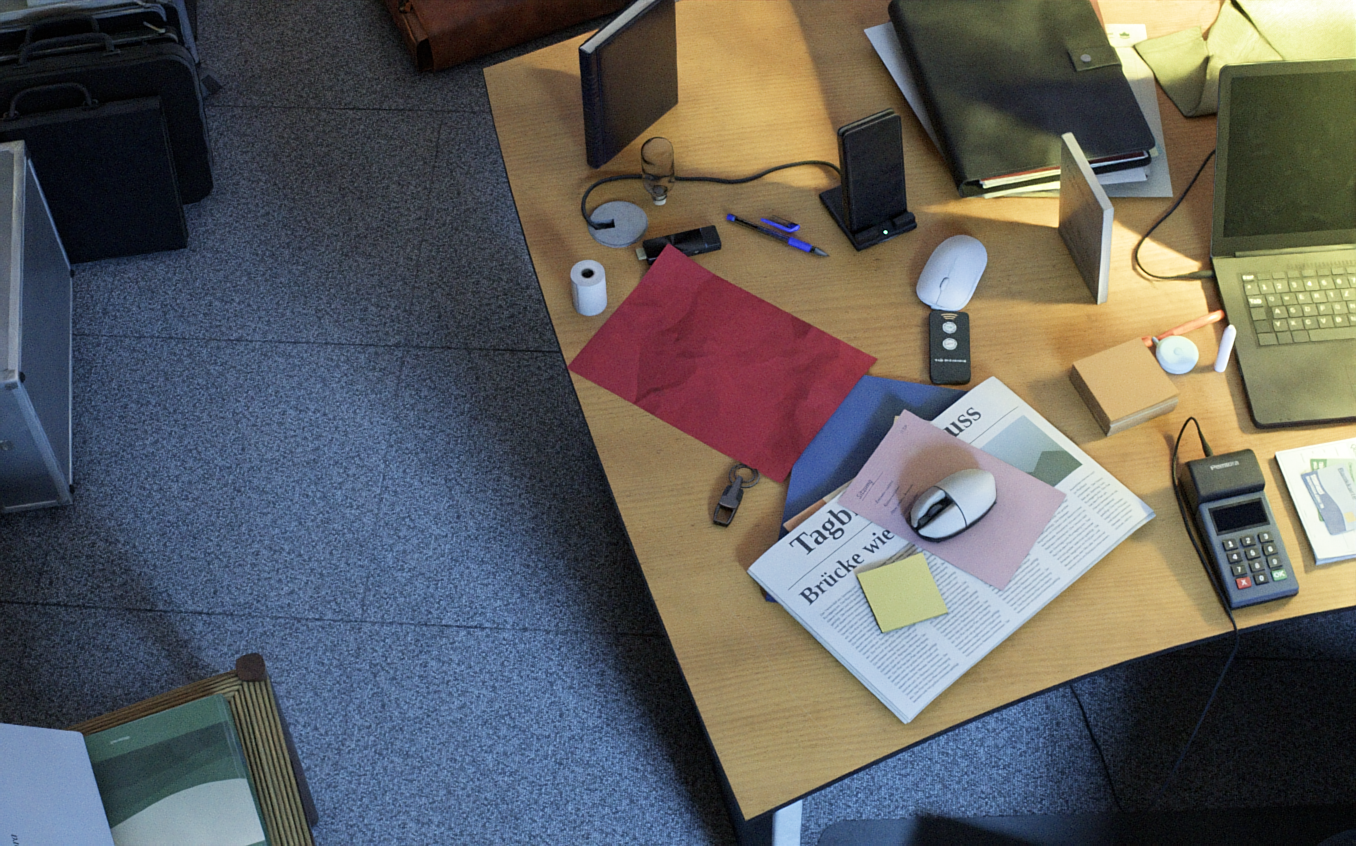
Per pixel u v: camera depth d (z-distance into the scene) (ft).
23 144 11.306
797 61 9.731
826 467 8.538
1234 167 8.845
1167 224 9.192
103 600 11.086
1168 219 9.206
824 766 7.868
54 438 11.170
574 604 11.030
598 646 10.897
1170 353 8.772
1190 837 10.266
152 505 11.394
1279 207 8.943
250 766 8.944
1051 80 9.343
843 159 8.873
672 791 10.461
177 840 8.569
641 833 10.345
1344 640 10.821
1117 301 8.976
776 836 8.961
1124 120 9.217
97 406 11.745
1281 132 8.783
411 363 11.859
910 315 8.956
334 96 12.930
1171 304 8.963
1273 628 10.869
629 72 9.135
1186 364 8.743
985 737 10.582
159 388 11.802
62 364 11.624
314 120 12.830
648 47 9.138
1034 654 8.097
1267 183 8.888
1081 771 10.470
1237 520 8.254
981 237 9.170
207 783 8.704
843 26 9.843
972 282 8.968
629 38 8.984
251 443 11.595
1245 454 8.340
